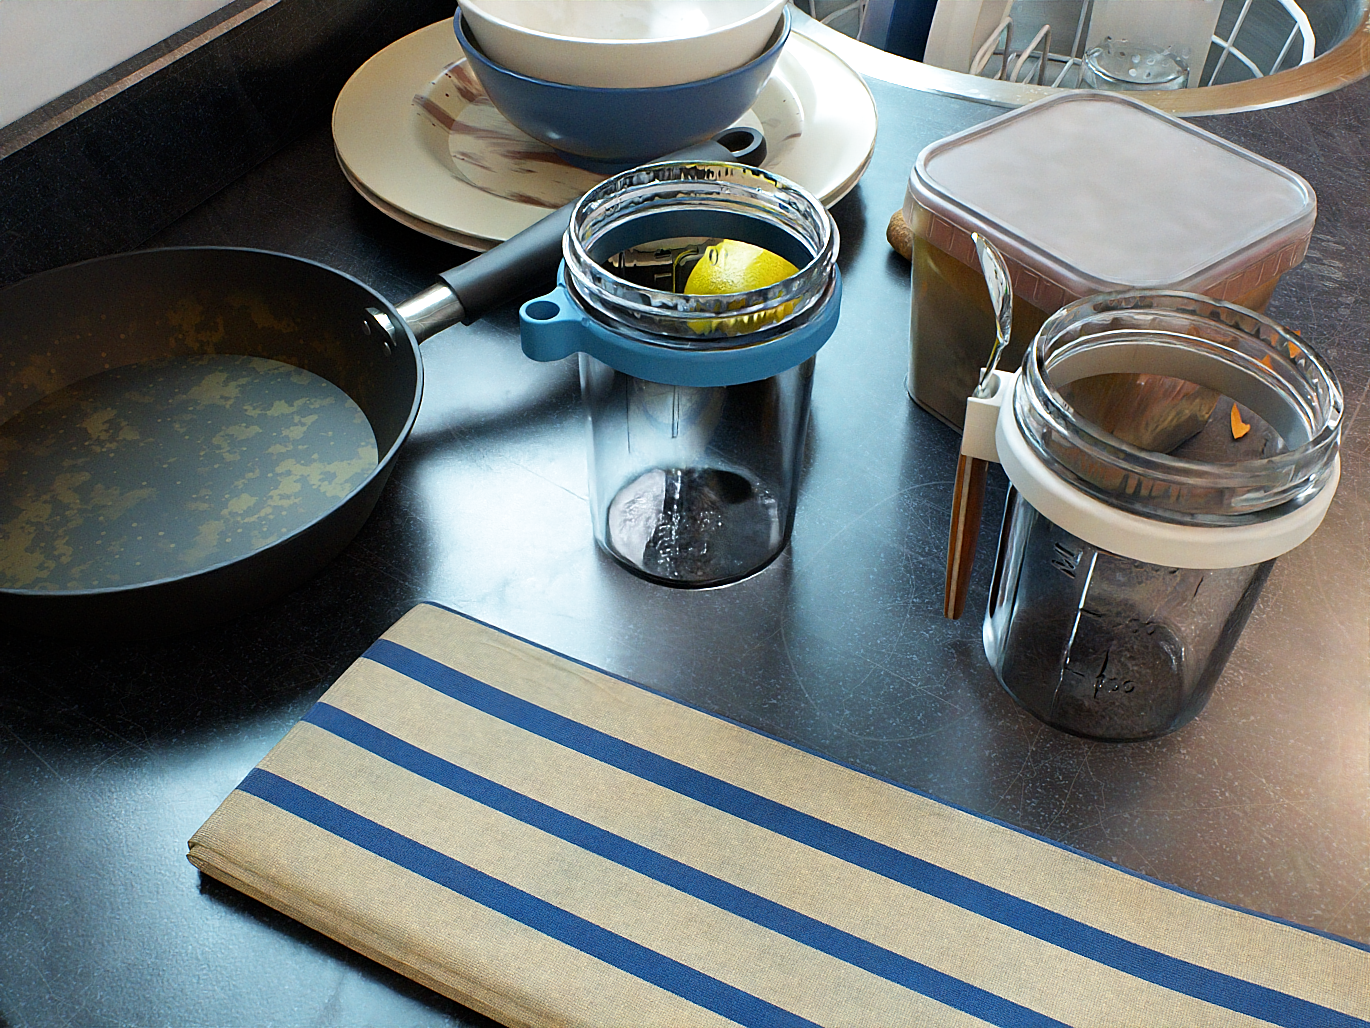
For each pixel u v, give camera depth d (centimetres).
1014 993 37.4
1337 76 80.1
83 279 56.9
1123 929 38.8
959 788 43.5
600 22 72.1
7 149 57.6
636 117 62.5
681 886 39.7
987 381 41.5
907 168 72.2
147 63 63.3
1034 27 114.8
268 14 68.8
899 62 81.1
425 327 55.0
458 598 49.3
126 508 51.8
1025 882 39.8
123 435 54.9
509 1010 36.9
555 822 41.3
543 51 60.9
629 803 41.8
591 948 38.0
